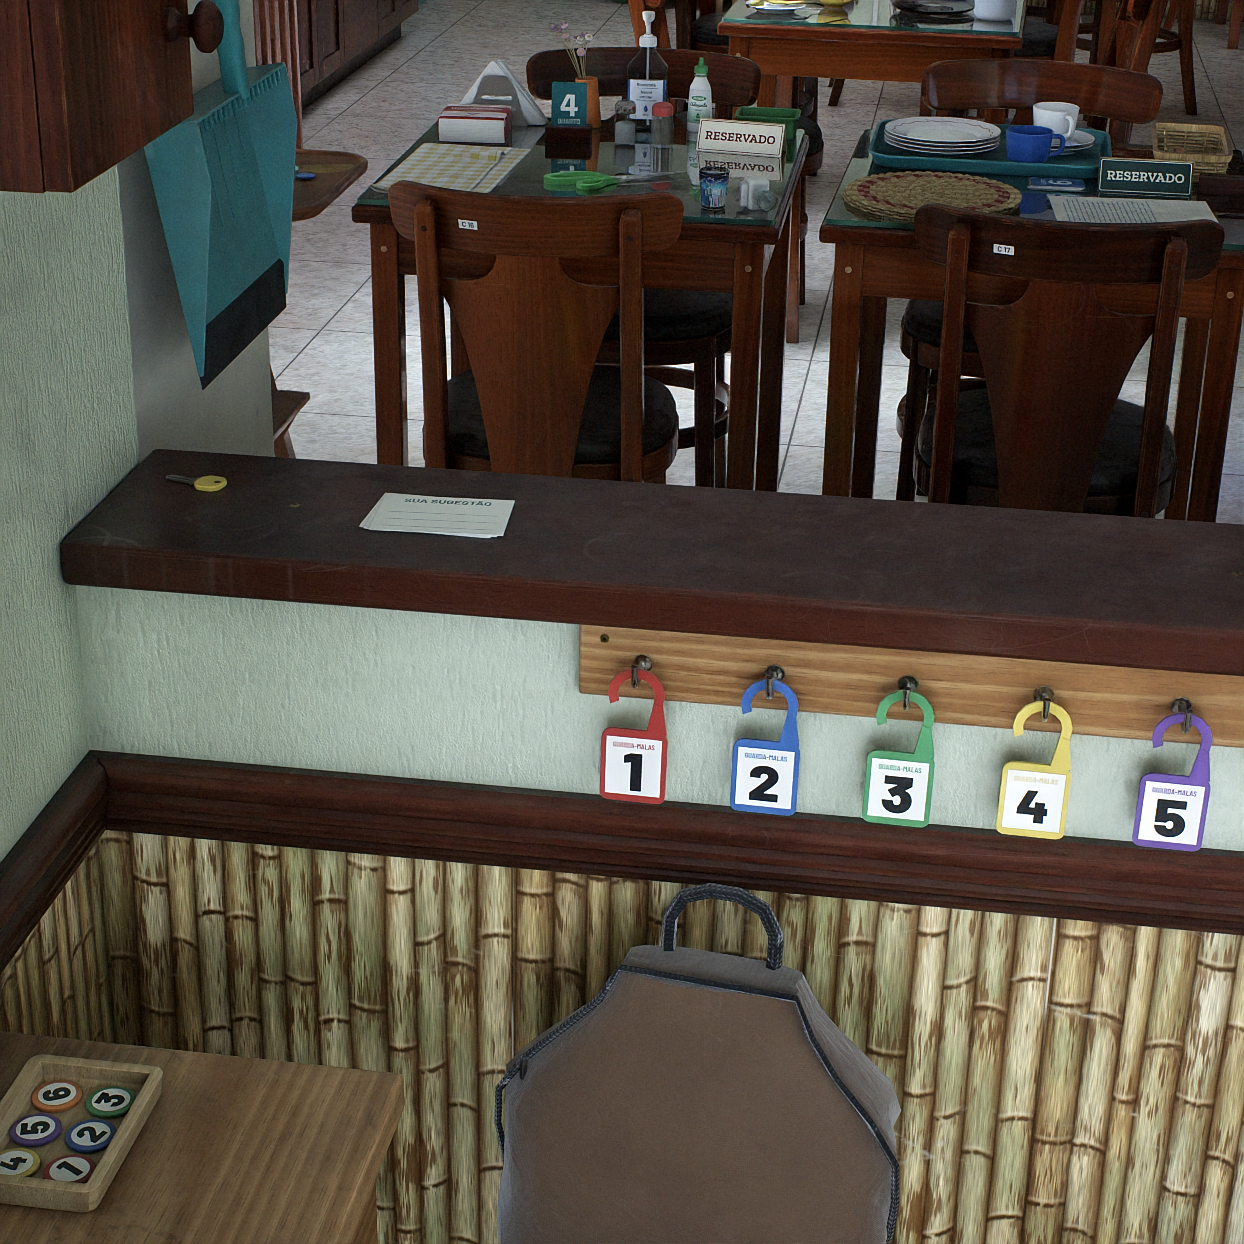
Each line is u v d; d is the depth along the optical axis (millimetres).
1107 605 1625
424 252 3421
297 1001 1864
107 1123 1460
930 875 1710
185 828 1803
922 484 3629
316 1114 1490
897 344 5673
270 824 1785
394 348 3805
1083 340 3362
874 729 1693
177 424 2101
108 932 1865
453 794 1754
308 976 1853
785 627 1638
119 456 1818
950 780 1700
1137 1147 1798
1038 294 3335
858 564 1686
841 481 3813
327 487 1811
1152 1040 1757
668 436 3708
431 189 3398
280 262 2100
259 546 1699
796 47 5268
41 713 1699
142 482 1814
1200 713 1630
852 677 1660
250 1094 1508
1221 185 3796
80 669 1770
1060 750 1622
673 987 1560
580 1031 1594
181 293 1873
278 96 2044
